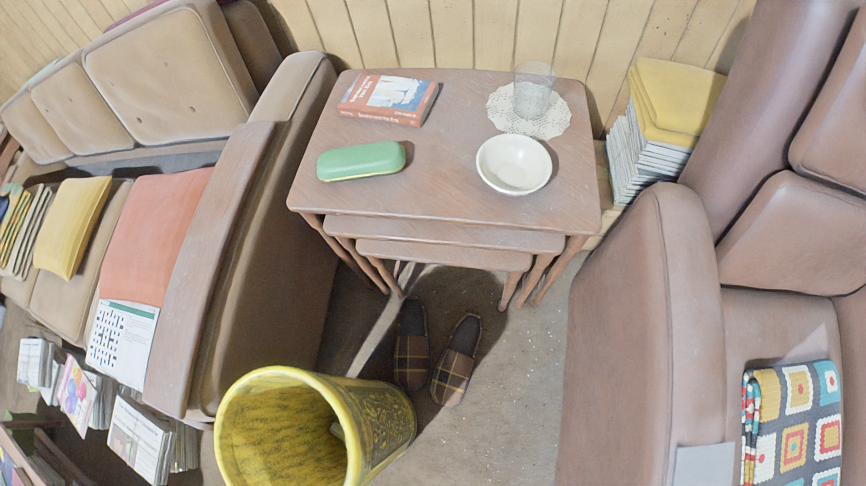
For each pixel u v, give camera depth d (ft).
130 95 1.927
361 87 2.123
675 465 1.039
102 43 1.572
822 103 0.731
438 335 3.270
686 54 2.024
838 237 1.045
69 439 2.790
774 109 0.976
